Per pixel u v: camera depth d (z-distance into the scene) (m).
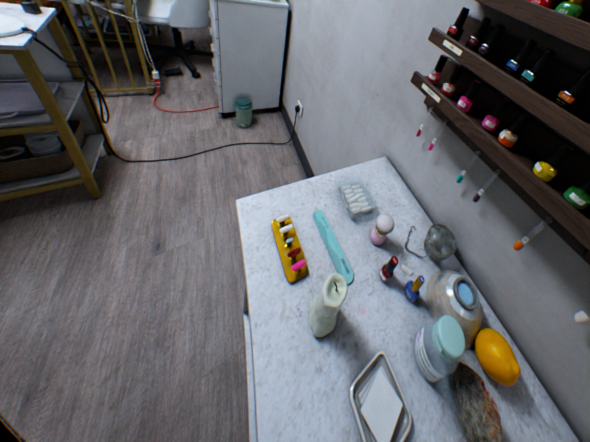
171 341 0.947
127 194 1.270
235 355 0.954
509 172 0.420
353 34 1.004
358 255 0.581
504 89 0.416
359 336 0.473
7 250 1.049
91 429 0.809
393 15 0.791
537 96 0.376
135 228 1.171
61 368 0.873
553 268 0.472
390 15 0.803
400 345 0.480
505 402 0.472
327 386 0.419
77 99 1.100
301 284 0.507
